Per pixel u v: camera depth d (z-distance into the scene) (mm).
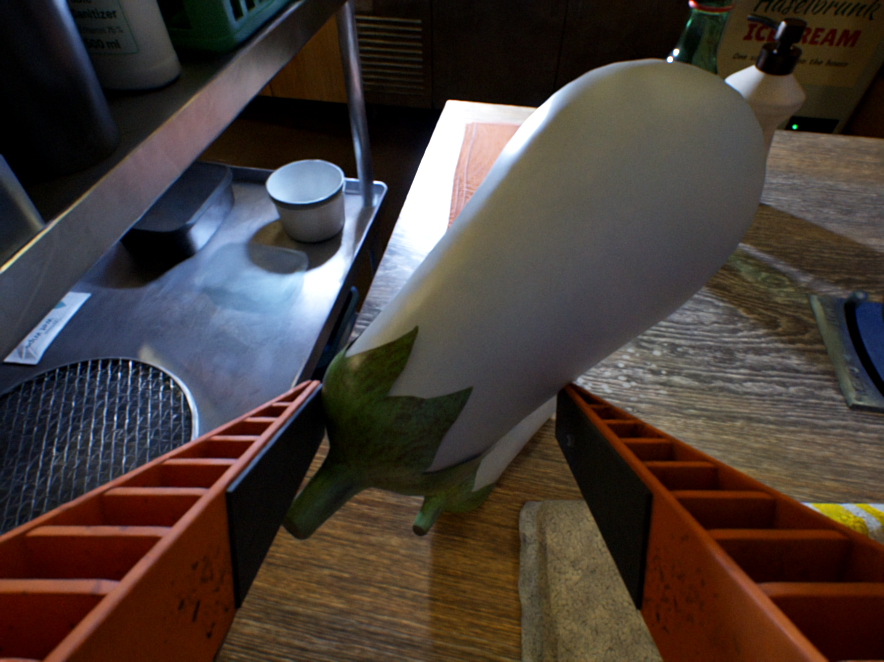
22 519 518
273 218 848
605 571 278
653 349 421
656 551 86
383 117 2173
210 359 656
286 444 118
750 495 85
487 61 1832
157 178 332
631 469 97
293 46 481
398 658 280
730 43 1716
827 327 433
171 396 607
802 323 439
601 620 263
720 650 66
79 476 547
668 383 399
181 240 754
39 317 264
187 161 358
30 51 287
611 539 105
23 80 293
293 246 801
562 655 254
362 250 777
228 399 616
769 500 85
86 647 53
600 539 287
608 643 256
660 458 109
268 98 2176
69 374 641
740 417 379
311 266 771
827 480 346
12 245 268
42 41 290
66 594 60
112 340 677
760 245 507
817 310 446
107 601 58
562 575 276
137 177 315
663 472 96
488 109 693
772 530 74
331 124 2135
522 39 1757
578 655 252
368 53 1891
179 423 595
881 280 474
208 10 435
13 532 72
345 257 784
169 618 69
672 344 424
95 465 560
